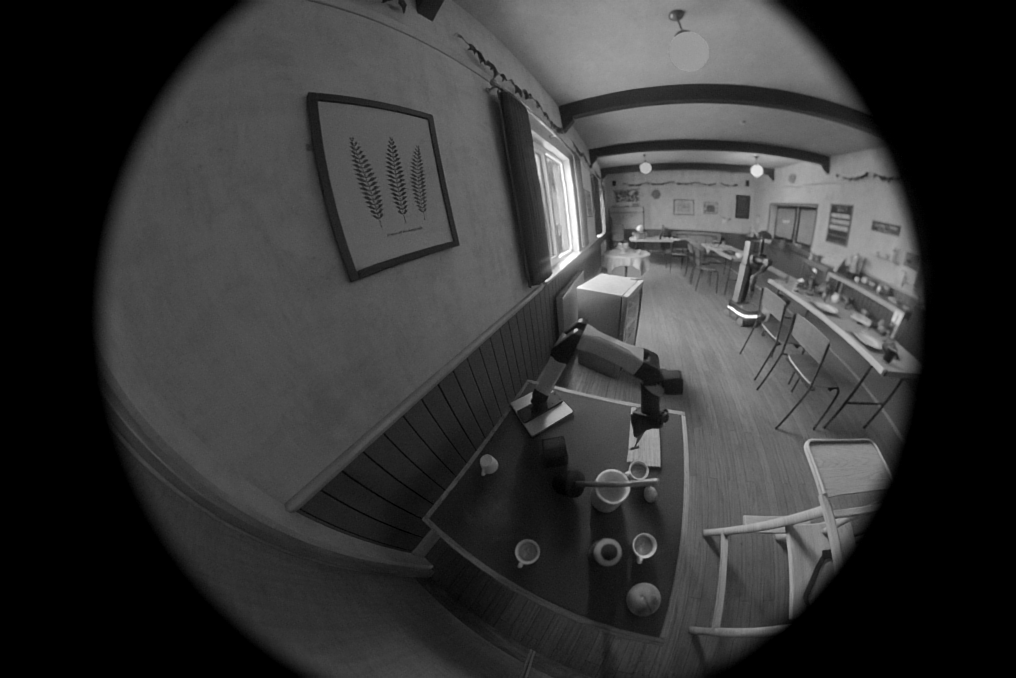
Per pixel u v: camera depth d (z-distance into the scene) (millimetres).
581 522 393
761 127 1059
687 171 4357
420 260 674
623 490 396
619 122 2107
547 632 295
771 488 437
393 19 247
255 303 265
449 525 425
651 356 457
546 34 686
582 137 2759
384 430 567
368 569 322
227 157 133
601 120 2097
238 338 232
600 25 549
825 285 706
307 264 365
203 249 146
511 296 1239
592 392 1632
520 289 1328
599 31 606
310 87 214
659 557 244
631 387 1568
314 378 395
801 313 1499
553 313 1921
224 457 159
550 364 618
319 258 389
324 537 281
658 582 190
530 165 1105
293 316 347
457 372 884
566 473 483
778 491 394
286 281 325
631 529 336
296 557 163
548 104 1505
